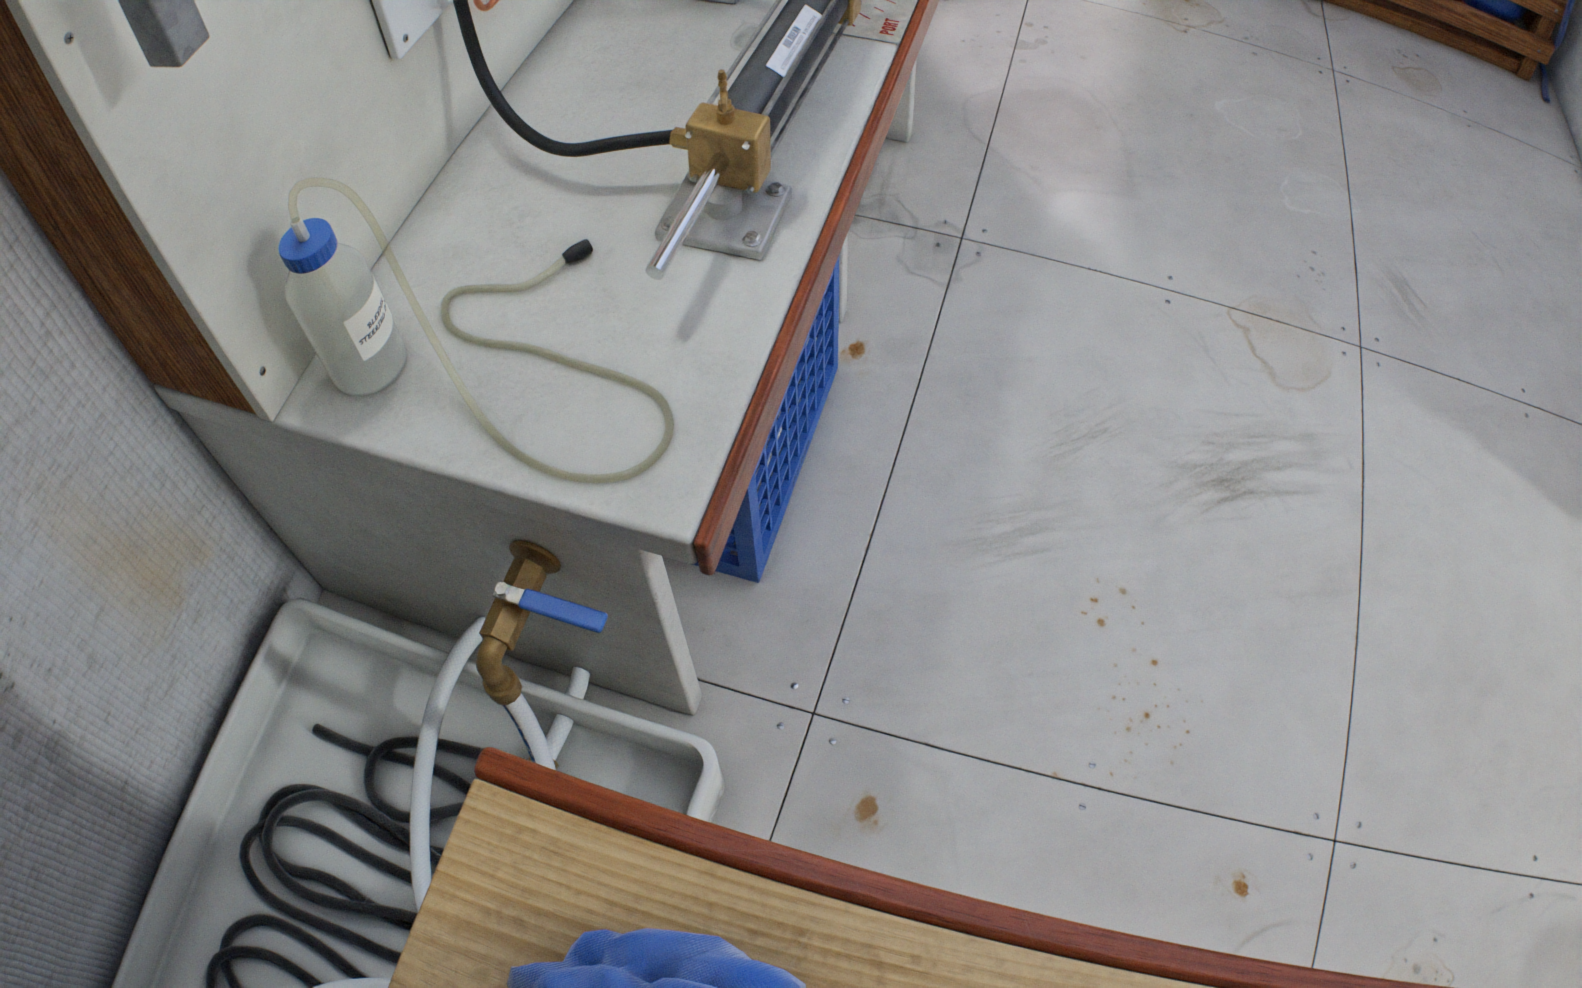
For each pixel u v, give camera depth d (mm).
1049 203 1554
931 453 1333
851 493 1309
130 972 935
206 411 890
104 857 926
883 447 1341
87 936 902
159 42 506
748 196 939
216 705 1099
